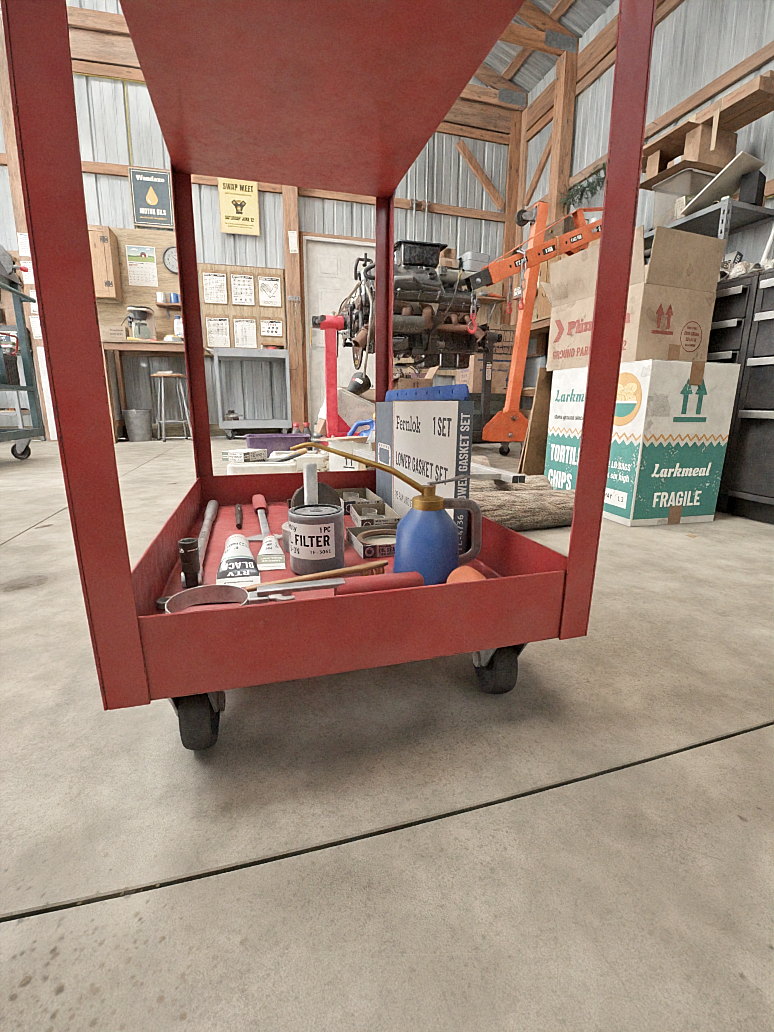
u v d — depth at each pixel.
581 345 1.531
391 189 0.942
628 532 1.283
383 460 1.021
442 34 0.532
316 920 0.307
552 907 0.315
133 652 0.342
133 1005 0.257
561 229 4.041
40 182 0.261
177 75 0.600
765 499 1.354
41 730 0.484
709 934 0.295
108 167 4.035
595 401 0.405
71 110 0.257
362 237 4.827
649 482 1.317
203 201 4.350
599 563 1.027
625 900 0.319
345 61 0.578
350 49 0.558
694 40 3.026
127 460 2.845
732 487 1.449
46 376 3.830
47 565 0.987
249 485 1.048
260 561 0.660
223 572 0.608
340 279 4.821
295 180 0.904
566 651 0.657
